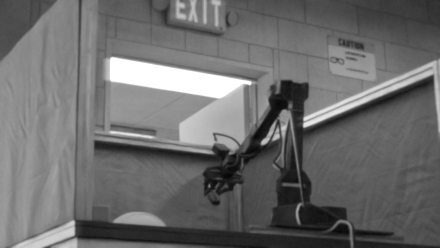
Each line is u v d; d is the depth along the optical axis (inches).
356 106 111.99
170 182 133.13
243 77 185.43
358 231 84.92
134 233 72.74
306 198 90.98
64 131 74.56
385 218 106.48
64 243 72.85
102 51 163.48
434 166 100.15
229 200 137.67
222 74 182.75
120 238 71.99
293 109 91.59
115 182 128.20
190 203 134.14
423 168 101.52
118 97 265.98
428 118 102.03
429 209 99.76
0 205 90.08
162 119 290.87
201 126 207.52
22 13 156.78
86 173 71.97
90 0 76.72
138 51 169.43
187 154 136.14
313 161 121.67
